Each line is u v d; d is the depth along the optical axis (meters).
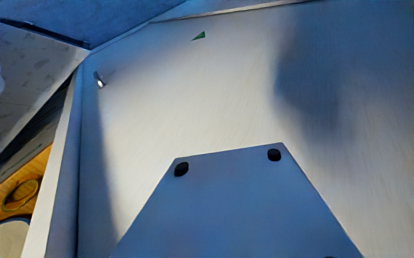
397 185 0.099
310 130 0.146
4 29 0.465
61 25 1.074
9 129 0.443
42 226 0.131
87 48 0.669
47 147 0.466
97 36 1.219
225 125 0.186
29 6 0.977
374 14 0.270
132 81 0.411
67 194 0.167
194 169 0.055
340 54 0.217
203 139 0.181
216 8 0.773
